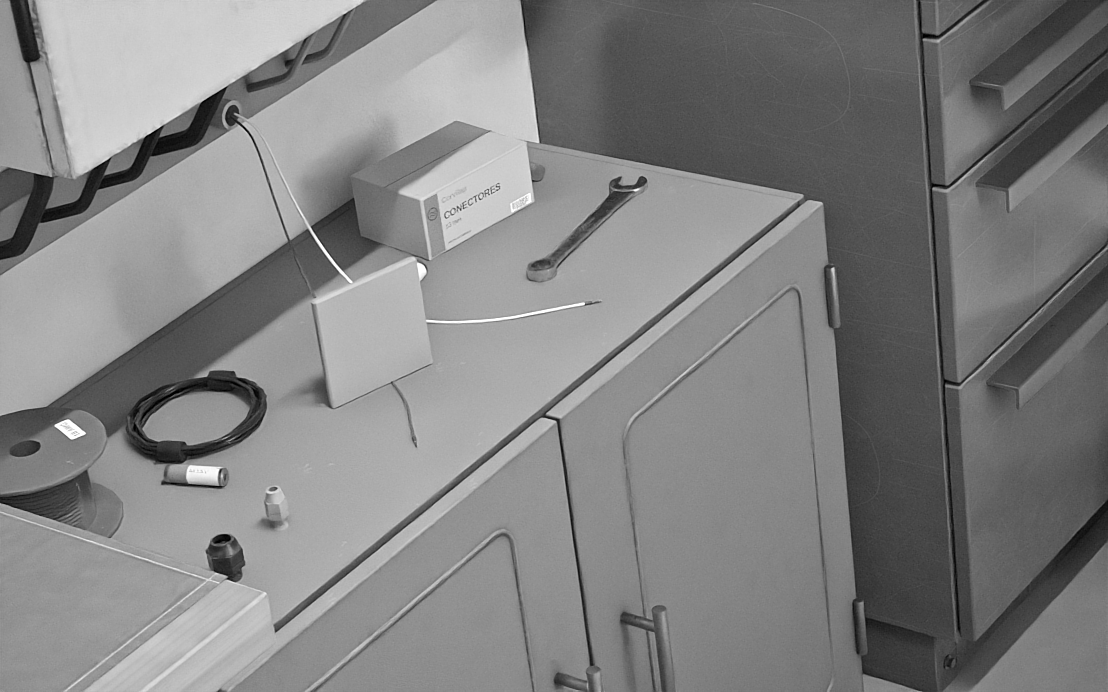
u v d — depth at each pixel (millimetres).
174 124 2423
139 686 1647
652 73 2796
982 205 2713
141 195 2486
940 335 2743
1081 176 2867
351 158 2699
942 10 2577
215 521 2250
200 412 2399
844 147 2698
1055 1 2747
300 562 2184
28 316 2408
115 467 2341
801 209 2575
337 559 2181
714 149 2794
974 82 2640
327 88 2652
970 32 2626
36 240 2323
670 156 2831
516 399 2349
